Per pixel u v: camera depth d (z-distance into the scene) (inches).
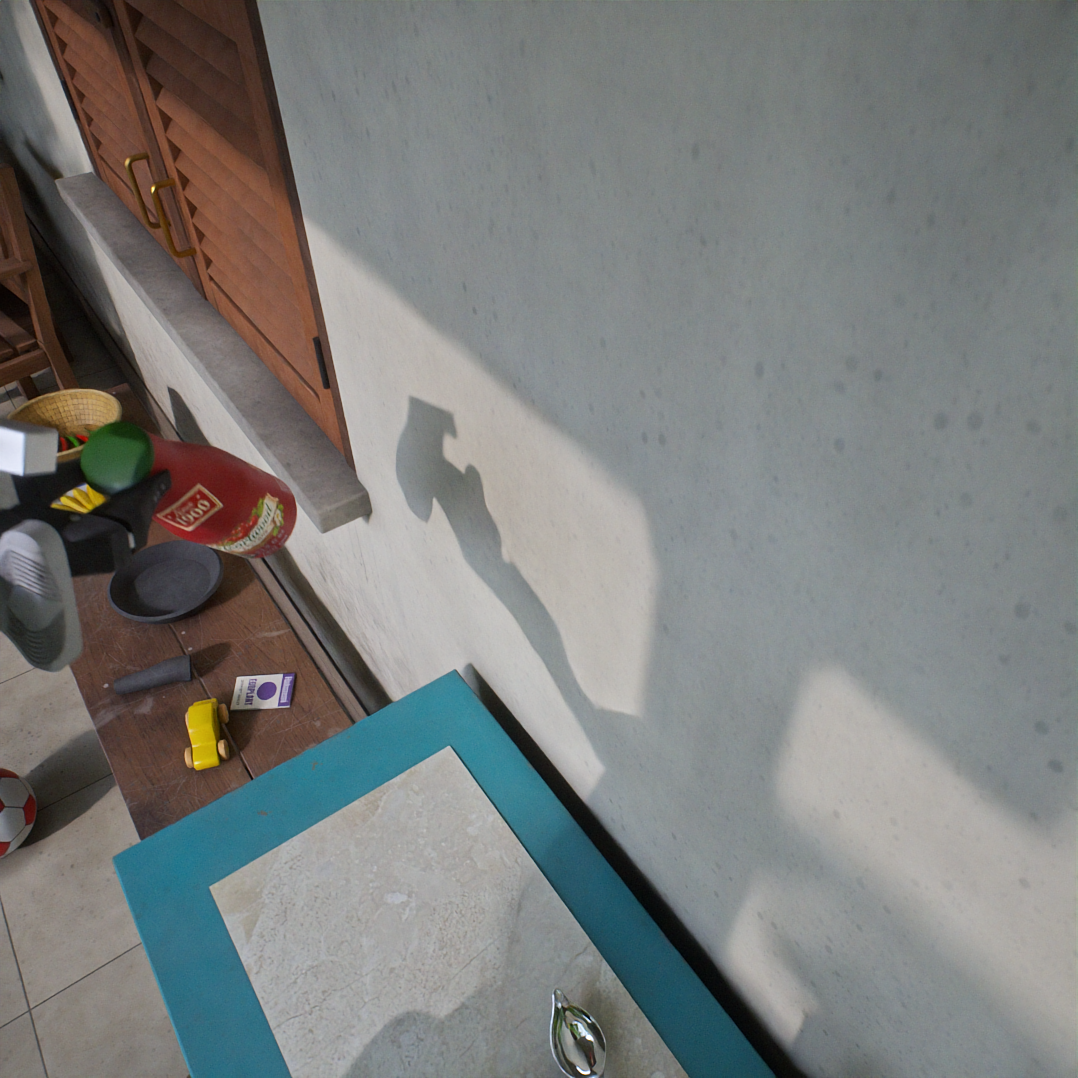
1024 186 12.56
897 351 15.41
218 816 37.94
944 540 16.29
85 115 69.15
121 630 66.40
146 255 65.44
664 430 22.12
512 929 34.34
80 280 119.26
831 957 26.30
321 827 37.43
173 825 37.69
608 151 19.53
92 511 22.56
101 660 64.45
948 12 12.46
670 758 29.74
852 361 16.31
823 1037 28.95
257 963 33.64
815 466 18.24
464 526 36.92
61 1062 62.40
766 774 24.99
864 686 19.87
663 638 26.66
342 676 77.42
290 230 40.05
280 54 32.29
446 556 40.53
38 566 19.12
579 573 29.62
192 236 56.26
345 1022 32.16
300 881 35.81
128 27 48.05
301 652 64.63
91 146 71.86
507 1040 31.66
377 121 28.13
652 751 30.70
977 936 20.31
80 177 75.09
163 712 61.19
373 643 61.81
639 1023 31.98
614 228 20.46
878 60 13.57
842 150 14.69
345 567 59.10
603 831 38.34
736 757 26.00
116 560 22.04
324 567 64.95
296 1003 32.63
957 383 14.71
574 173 20.85
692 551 23.36
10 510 22.00
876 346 15.74
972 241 13.50
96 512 22.52
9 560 19.16
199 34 40.81
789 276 16.72
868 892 23.22
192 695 62.14
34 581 19.25
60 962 67.04
